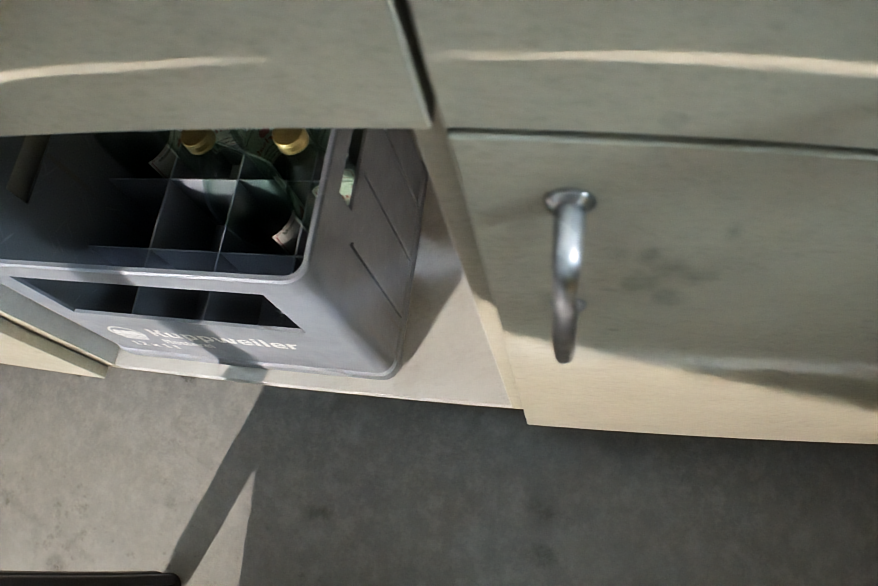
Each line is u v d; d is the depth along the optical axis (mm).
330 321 640
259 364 851
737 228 289
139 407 1017
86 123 264
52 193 746
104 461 993
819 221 273
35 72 231
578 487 892
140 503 962
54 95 245
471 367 849
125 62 222
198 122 257
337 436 961
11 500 990
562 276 279
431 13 189
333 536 911
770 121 215
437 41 200
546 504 890
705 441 889
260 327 694
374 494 925
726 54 189
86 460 998
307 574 896
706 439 890
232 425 987
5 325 733
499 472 913
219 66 222
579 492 889
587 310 412
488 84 218
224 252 783
